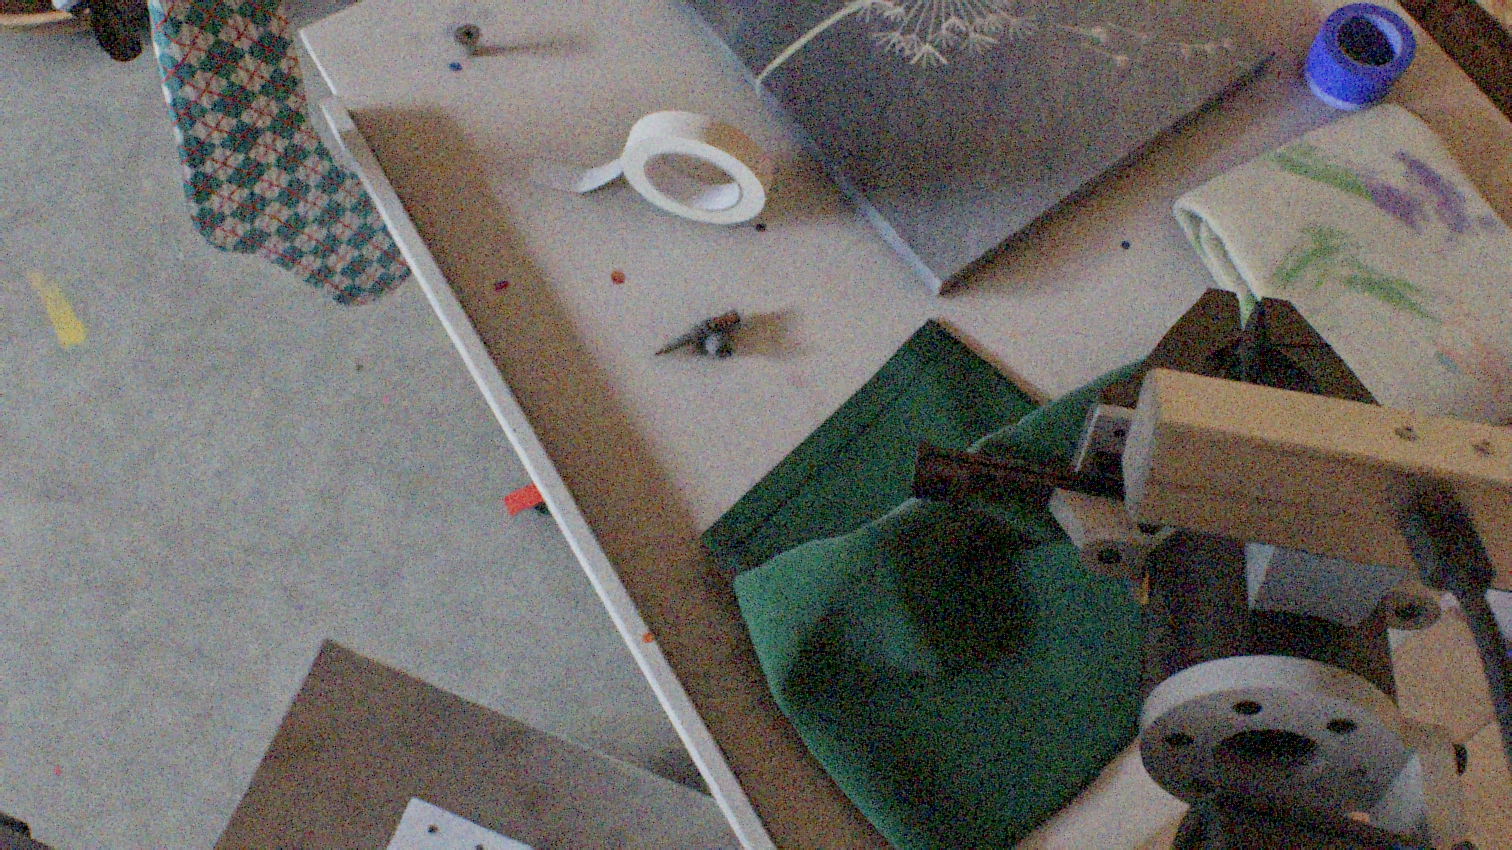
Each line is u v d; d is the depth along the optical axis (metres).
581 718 1.460
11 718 1.456
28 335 1.624
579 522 0.705
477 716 0.989
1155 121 0.797
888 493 0.726
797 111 0.798
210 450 1.571
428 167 0.803
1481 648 0.245
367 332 1.627
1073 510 0.356
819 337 0.763
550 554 1.527
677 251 0.783
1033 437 0.727
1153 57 0.813
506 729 0.986
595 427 0.743
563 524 0.705
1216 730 0.311
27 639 1.488
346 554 1.526
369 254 0.906
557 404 0.748
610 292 0.773
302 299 1.643
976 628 0.691
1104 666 0.686
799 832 0.665
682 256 0.782
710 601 0.707
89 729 1.453
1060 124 0.795
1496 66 0.884
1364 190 0.768
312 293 1.646
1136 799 0.671
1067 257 0.783
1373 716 0.296
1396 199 0.767
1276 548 0.292
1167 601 0.329
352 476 1.560
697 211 0.781
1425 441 0.282
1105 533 0.348
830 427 0.739
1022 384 0.754
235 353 1.616
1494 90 0.894
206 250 1.667
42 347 1.618
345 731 0.985
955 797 0.665
